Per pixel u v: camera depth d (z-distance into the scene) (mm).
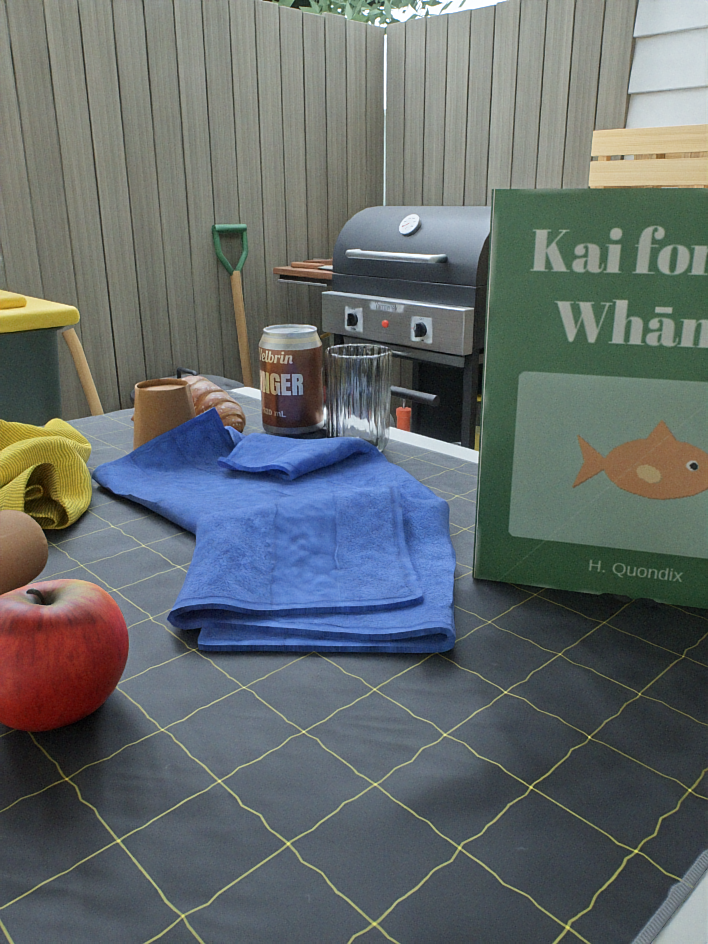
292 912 271
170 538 573
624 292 425
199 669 412
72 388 2334
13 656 334
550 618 461
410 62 2787
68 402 2336
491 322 452
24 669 335
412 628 427
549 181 2494
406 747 353
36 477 615
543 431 464
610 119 2299
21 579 465
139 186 2327
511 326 449
